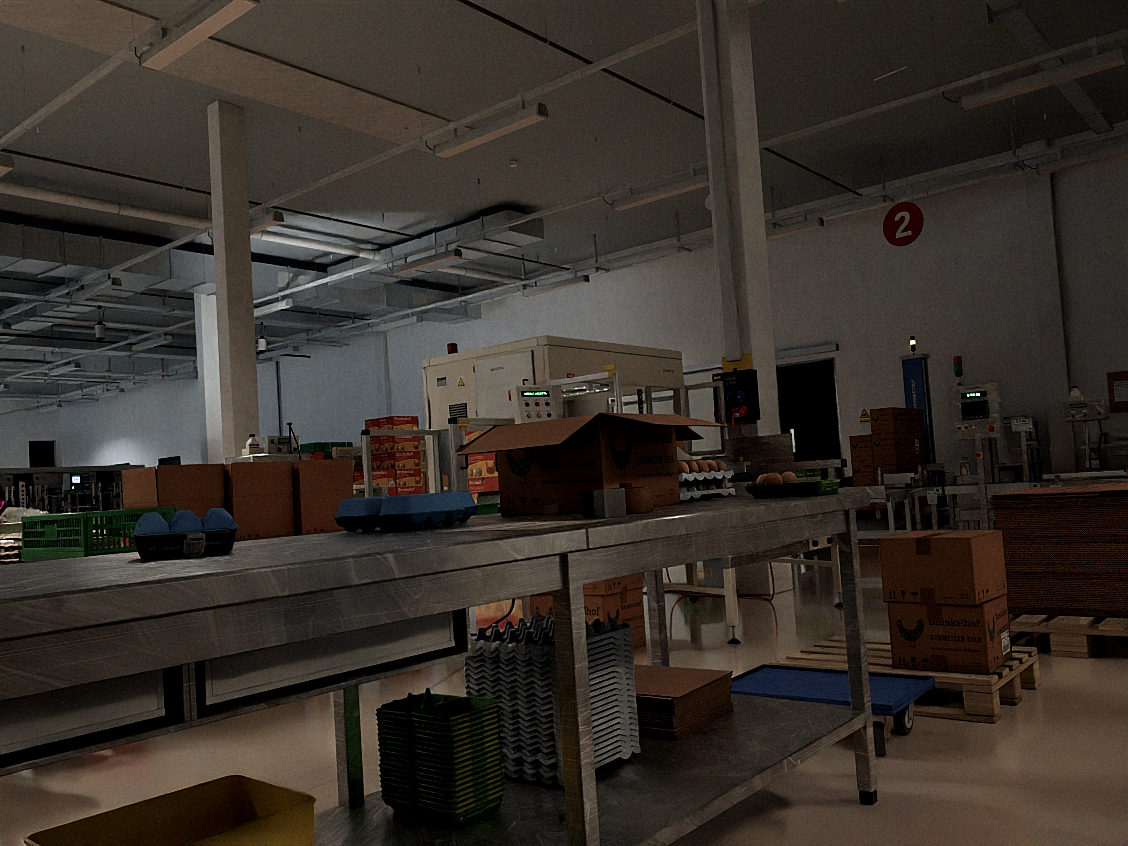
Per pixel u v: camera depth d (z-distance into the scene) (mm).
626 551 1693
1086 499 4098
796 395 23525
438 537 1499
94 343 24004
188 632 1051
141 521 1417
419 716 1806
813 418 24139
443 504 1877
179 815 1610
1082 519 4115
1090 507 4095
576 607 1557
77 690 994
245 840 1423
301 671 1204
